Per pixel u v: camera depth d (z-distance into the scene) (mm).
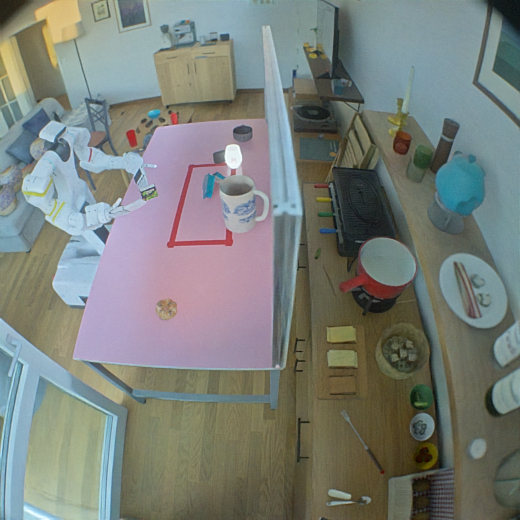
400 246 1061
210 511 1368
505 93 489
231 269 1333
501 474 373
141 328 1186
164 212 1556
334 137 2419
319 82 1965
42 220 2643
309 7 2363
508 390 397
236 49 3561
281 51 3562
